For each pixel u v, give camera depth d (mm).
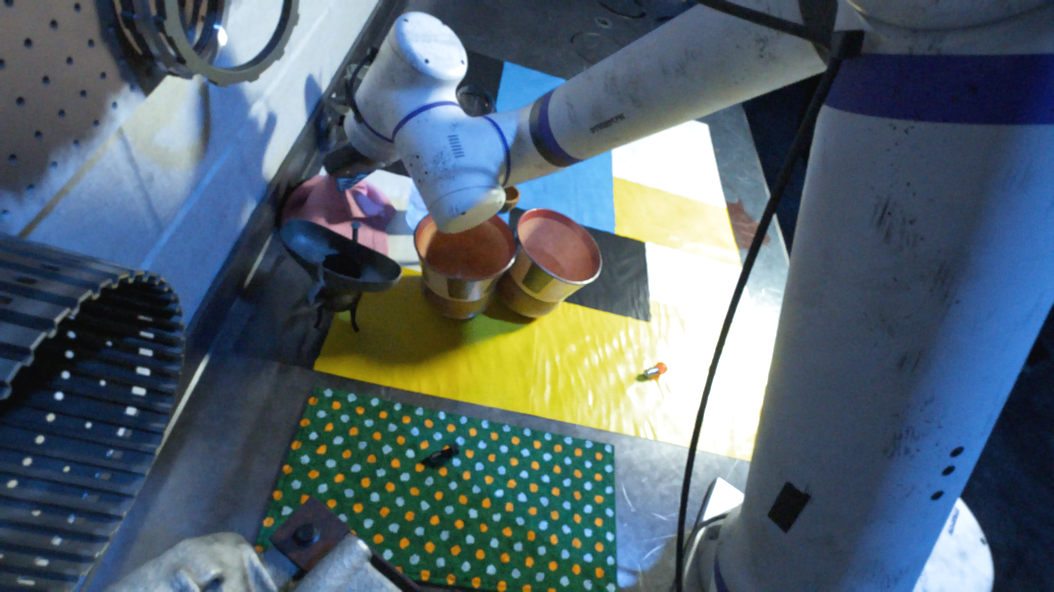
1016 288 251
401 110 654
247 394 735
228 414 713
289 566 475
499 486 750
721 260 1182
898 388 289
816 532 361
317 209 897
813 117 259
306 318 826
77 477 359
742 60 447
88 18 368
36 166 354
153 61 423
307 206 904
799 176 3321
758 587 424
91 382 374
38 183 359
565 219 907
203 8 505
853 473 325
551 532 733
